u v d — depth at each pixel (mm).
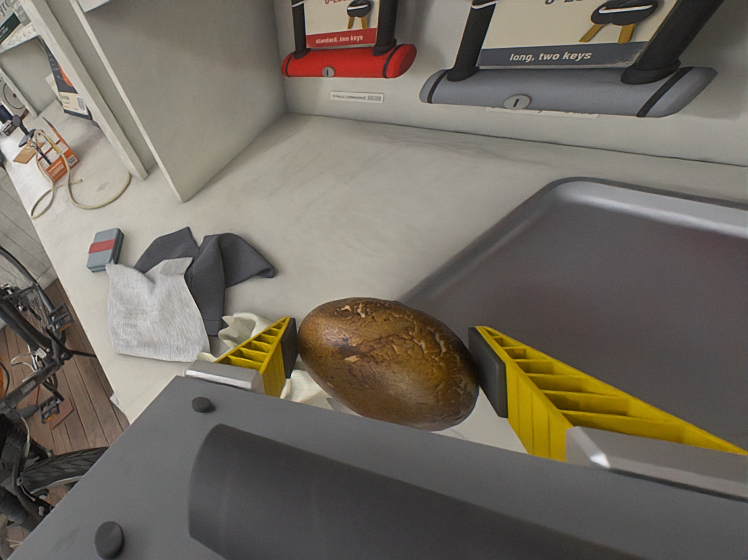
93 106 569
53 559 55
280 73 496
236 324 336
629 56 216
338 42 363
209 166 543
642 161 259
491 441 225
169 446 76
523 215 272
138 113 432
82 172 909
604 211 253
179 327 414
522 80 261
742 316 194
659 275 220
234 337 345
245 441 59
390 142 400
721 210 212
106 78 556
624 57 217
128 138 640
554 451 70
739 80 208
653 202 234
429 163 358
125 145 622
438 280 281
